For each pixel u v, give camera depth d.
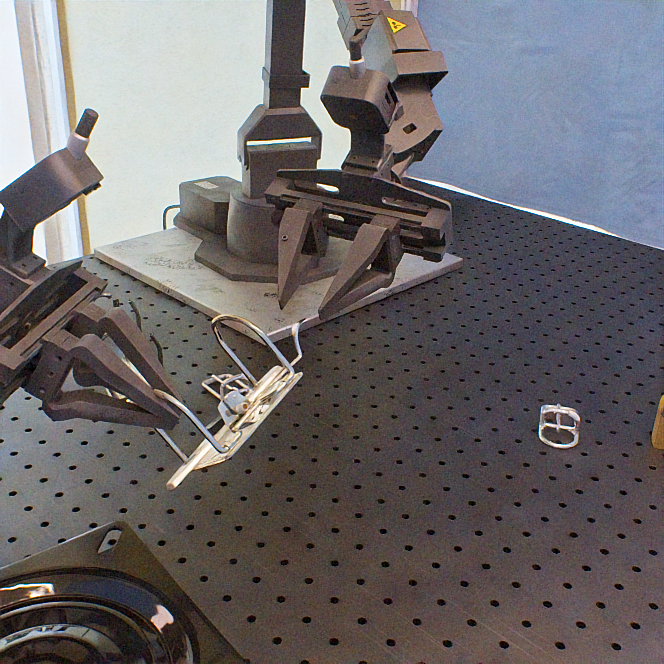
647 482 0.686
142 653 0.488
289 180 0.678
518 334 0.928
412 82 0.722
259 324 0.899
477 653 0.520
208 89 2.140
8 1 1.745
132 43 1.947
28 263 0.498
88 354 0.484
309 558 0.592
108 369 0.489
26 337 0.474
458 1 1.325
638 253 1.172
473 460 0.707
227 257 1.048
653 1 1.110
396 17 0.718
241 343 0.887
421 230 0.623
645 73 1.142
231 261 1.037
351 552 0.599
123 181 2.055
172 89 2.065
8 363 0.445
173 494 0.653
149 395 0.508
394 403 0.786
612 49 1.172
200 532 0.613
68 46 1.842
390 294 1.008
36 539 0.601
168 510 0.636
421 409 0.778
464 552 0.603
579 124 1.239
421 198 0.630
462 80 1.367
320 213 0.655
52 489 0.653
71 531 0.610
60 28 1.816
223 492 0.657
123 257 1.062
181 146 2.140
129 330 0.534
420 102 0.714
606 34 1.170
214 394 0.784
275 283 1.001
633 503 0.661
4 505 0.634
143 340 0.541
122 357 0.793
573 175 1.272
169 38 2.011
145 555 0.553
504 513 0.644
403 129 0.706
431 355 0.876
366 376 0.831
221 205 1.106
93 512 0.630
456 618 0.545
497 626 0.540
